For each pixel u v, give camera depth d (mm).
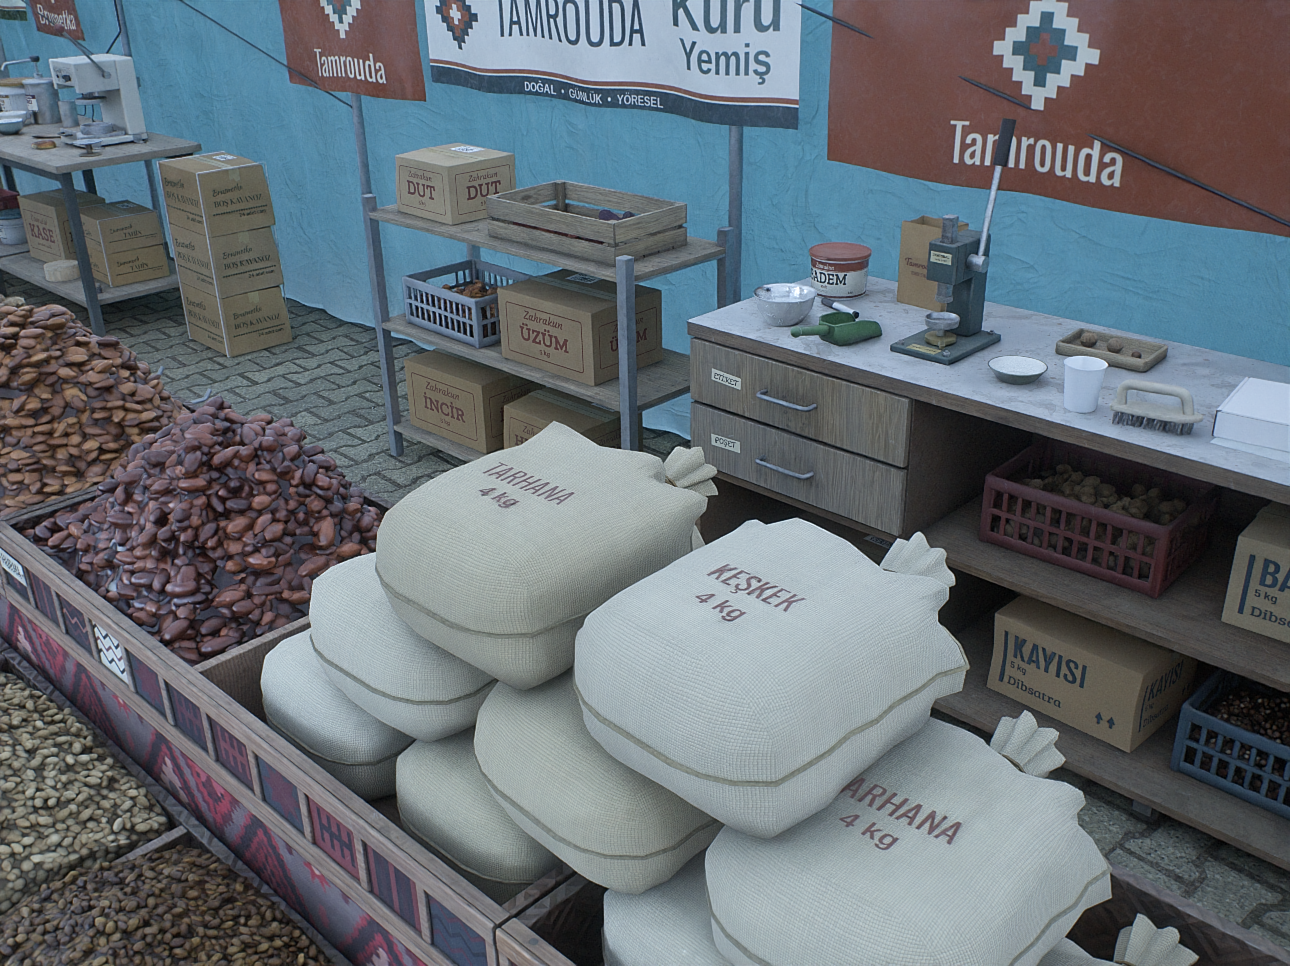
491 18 4281
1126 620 2443
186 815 1357
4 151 5495
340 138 5313
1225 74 2705
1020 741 967
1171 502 2629
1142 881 990
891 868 782
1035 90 3008
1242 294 2915
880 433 2674
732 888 819
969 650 3026
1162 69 2791
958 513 2872
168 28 6026
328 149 5392
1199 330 3014
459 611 934
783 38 3464
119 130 5638
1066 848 819
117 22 6202
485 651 938
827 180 3626
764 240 3857
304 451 1560
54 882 1225
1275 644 2356
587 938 1027
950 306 2779
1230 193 2777
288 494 1461
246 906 1197
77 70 5349
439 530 958
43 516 1636
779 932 789
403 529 985
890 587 859
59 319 1812
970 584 3064
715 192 3914
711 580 876
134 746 1460
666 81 3827
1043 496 2603
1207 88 2740
